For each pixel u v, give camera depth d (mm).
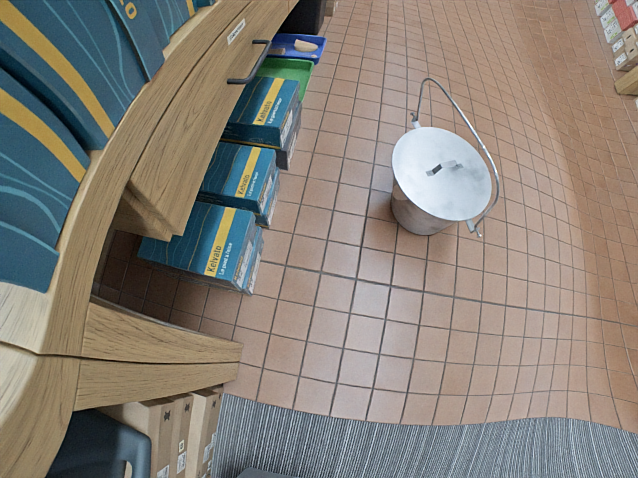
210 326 949
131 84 218
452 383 899
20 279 147
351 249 1036
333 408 879
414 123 920
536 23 1707
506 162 1174
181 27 277
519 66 1473
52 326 174
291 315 967
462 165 864
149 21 195
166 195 356
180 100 323
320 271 1014
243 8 380
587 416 825
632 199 1163
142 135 269
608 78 1498
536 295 990
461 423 851
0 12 116
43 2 128
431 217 855
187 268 761
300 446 836
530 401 858
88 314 229
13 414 149
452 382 900
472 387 892
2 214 133
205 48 326
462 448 817
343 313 971
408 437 844
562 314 965
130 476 354
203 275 767
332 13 1467
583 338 925
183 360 483
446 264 1027
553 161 1206
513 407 855
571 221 1100
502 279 1010
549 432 810
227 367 779
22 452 159
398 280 1006
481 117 1252
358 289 995
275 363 920
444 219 809
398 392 895
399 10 1581
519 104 1323
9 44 119
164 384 411
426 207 815
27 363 157
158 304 967
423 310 976
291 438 845
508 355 922
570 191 1155
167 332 414
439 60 1382
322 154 1151
